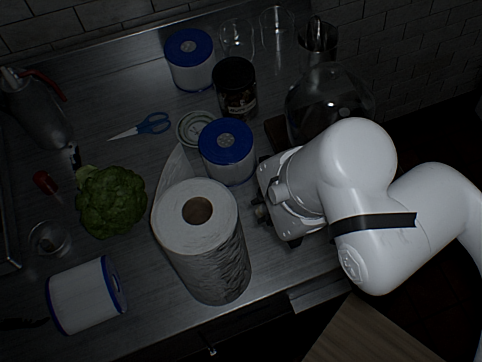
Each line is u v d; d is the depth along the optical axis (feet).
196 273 2.773
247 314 3.535
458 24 5.804
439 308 6.205
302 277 3.405
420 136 7.423
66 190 3.714
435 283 6.356
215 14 4.192
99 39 4.002
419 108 7.025
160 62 4.310
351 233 1.528
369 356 3.341
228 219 2.635
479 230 1.649
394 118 6.967
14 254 3.322
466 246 1.748
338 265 3.448
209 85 4.156
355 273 1.544
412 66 6.123
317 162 1.575
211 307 3.305
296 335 4.665
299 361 5.898
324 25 4.041
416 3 5.220
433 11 5.436
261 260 3.462
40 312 3.284
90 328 3.236
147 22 4.096
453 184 1.626
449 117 7.590
